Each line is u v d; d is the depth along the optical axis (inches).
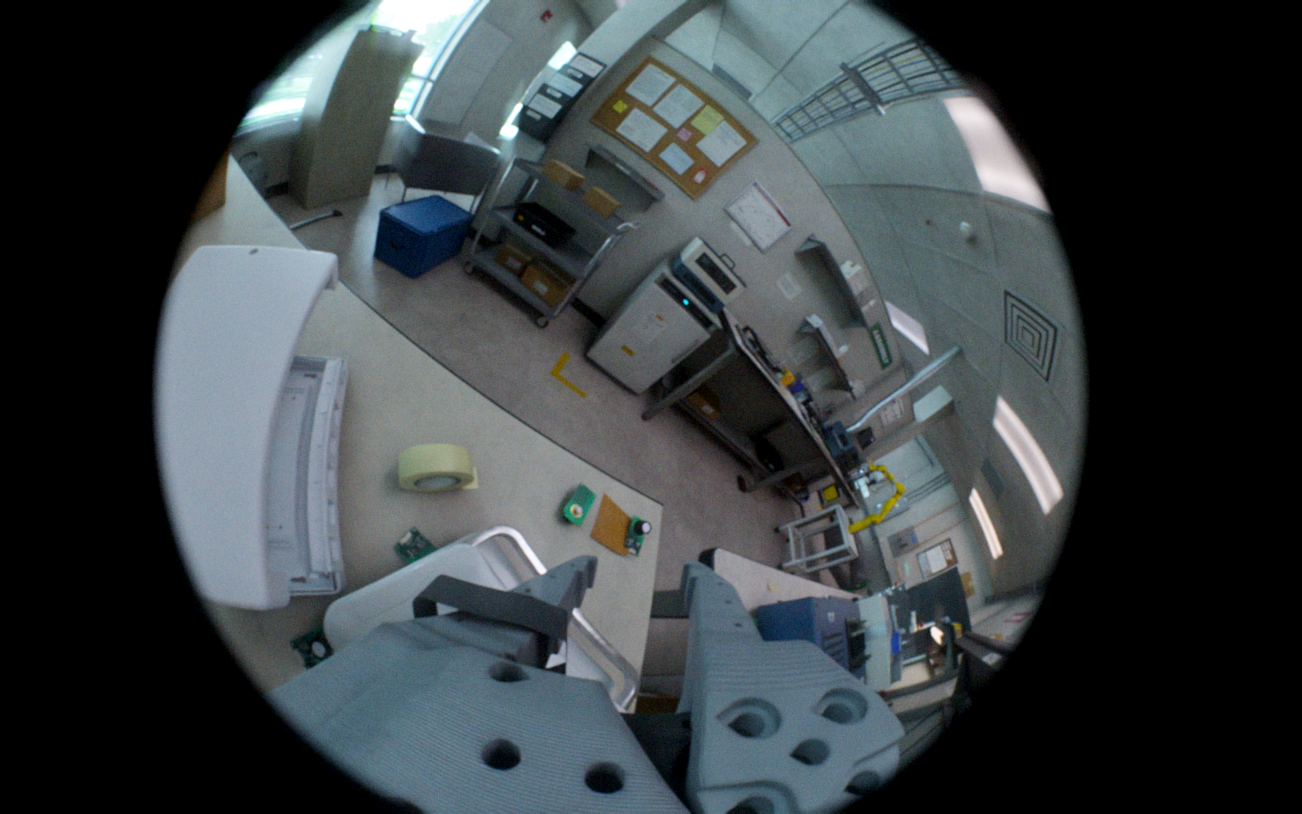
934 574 73.90
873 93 12.38
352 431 5.49
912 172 26.81
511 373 54.60
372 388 6.53
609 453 60.68
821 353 78.86
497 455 8.65
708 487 79.22
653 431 76.67
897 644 10.90
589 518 9.62
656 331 63.63
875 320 65.25
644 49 30.81
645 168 54.84
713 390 98.65
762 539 83.77
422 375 8.11
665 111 42.99
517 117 40.98
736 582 12.55
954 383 62.25
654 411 73.04
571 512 8.71
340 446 5.03
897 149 25.42
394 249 41.86
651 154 51.77
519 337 62.02
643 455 67.96
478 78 49.33
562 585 2.20
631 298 70.22
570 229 62.27
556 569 2.54
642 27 24.41
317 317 5.66
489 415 9.28
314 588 2.50
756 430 108.05
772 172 48.26
